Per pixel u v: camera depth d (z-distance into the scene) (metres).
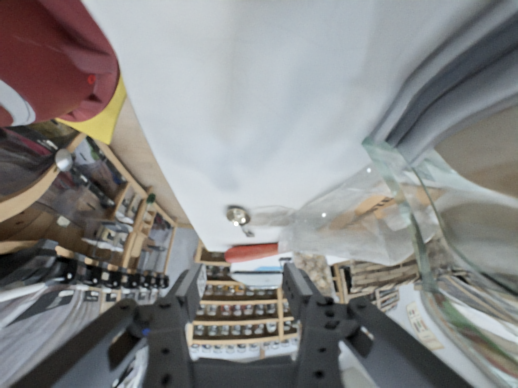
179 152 0.106
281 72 0.062
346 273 2.685
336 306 0.064
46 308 0.435
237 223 0.208
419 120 0.060
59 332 0.706
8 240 0.558
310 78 0.063
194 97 0.072
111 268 0.923
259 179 0.135
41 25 0.082
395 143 0.081
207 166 0.120
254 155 0.110
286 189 0.148
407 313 2.352
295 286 0.078
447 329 2.301
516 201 0.172
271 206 0.179
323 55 0.052
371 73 0.054
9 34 0.076
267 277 1.077
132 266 1.750
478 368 2.144
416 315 2.360
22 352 0.645
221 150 0.105
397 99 0.061
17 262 0.352
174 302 0.061
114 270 0.952
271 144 0.101
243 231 0.222
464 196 0.158
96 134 0.203
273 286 1.049
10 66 0.076
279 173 0.127
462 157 0.056
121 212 1.212
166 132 0.090
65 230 0.840
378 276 0.301
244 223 0.208
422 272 0.196
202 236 0.294
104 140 0.217
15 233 0.570
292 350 1.765
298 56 0.054
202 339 1.528
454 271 0.191
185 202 0.172
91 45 0.094
